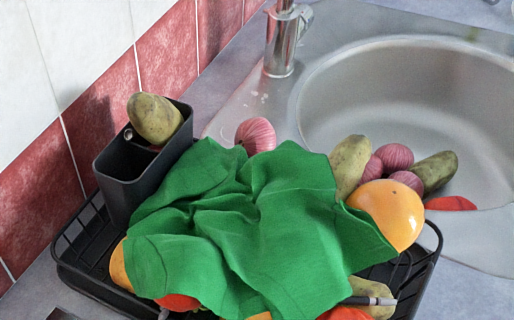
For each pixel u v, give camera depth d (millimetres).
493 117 878
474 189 868
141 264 529
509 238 638
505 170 866
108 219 690
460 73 880
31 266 688
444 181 853
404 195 489
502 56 825
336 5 944
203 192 602
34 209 641
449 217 663
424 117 958
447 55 871
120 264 567
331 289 500
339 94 937
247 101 824
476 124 911
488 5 903
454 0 921
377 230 490
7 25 488
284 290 496
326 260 495
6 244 623
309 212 516
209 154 632
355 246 516
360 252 516
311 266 496
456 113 929
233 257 505
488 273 615
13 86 526
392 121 971
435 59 885
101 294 648
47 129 598
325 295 500
